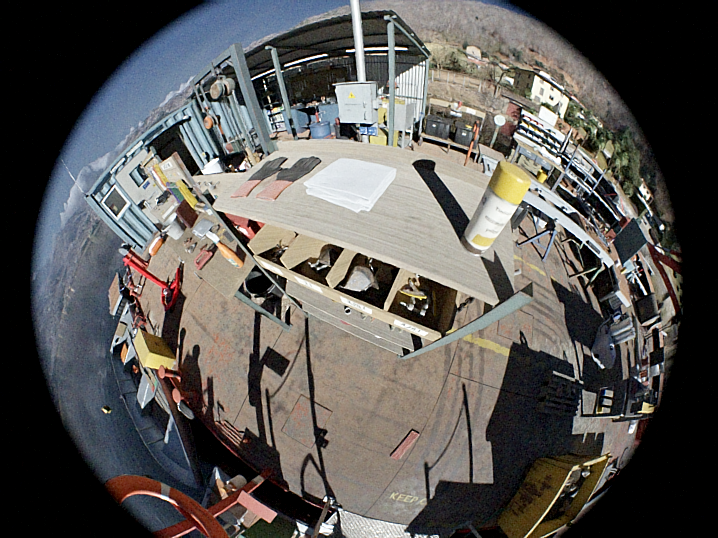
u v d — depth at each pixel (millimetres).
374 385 1365
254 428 1193
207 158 3288
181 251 1065
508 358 1318
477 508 574
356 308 752
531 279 1657
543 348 1280
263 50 955
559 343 1253
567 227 1230
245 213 459
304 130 4197
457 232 372
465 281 317
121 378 1363
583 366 1012
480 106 12691
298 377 1423
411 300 724
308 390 1370
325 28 668
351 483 948
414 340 1016
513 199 199
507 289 302
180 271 2084
